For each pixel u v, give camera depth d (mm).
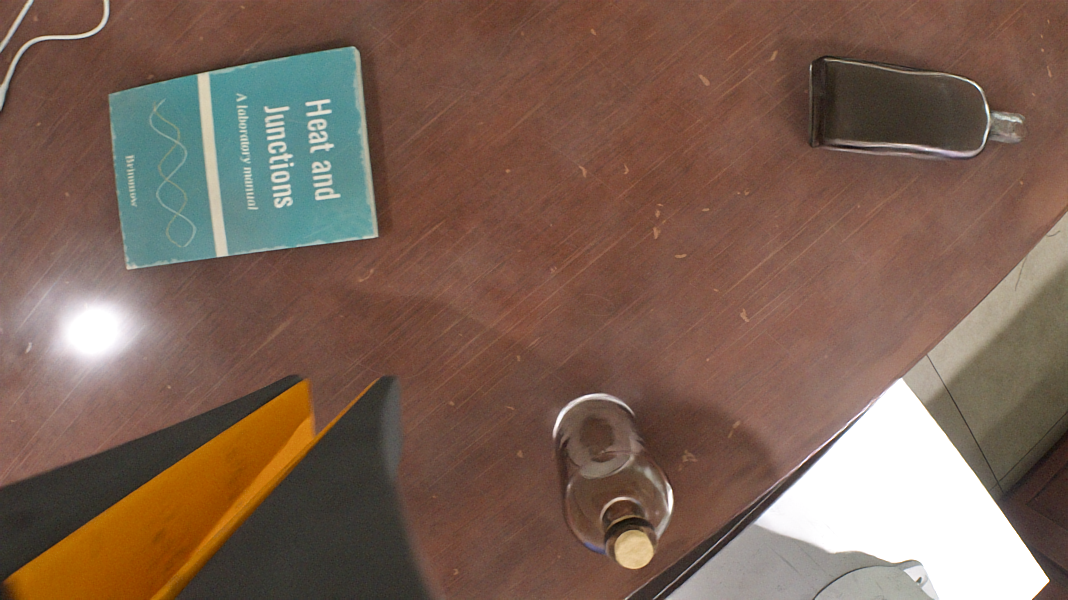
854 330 534
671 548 558
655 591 635
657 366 533
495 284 519
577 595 562
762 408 541
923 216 521
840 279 527
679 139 506
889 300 531
